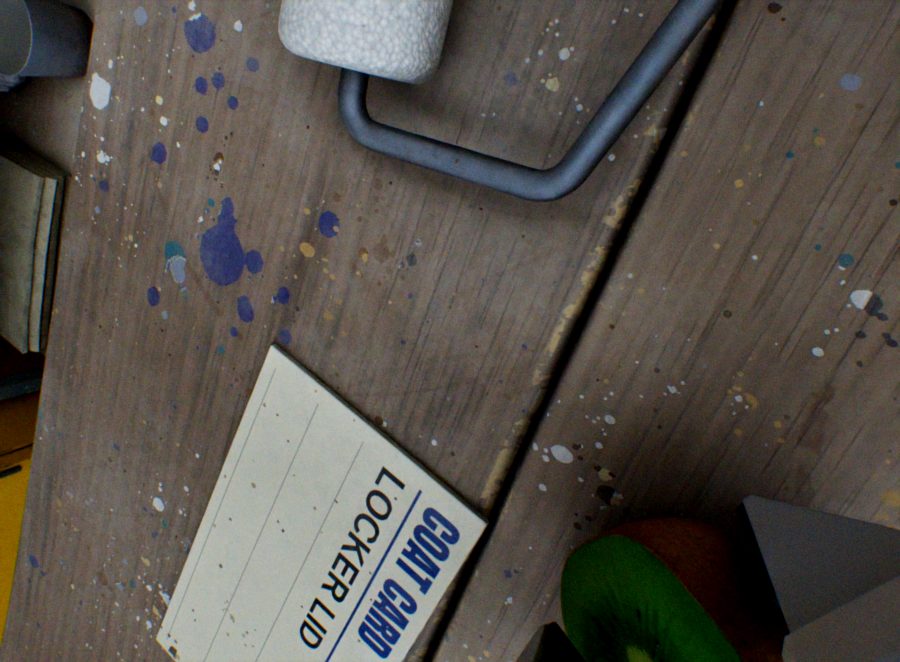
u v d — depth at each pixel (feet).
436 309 0.542
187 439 0.718
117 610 0.836
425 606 0.589
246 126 0.607
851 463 0.418
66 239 0.762
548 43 0.463
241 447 0.669
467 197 0.512
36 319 4.949
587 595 0.442
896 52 0.374
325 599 0.647
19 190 4.678
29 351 5.761
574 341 0.501
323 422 0.611
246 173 0.616
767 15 0.400
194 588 0.742
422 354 0.556
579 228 0.474
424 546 0.578
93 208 0.730
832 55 0.388
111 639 0.853
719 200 0.429
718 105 0.420
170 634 0.778
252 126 0.603
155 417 0.738
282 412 0.634
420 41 0.437
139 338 0.729
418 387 0.563
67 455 0.833
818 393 0.420
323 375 0.612
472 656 0.584
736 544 0.403
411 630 0.601
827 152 0.397
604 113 0.393
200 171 0.644
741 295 0.432
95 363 0.774
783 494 0.440
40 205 4.667
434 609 0.586
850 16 0.381
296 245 0.602
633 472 0.487
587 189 0.467
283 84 0.579
